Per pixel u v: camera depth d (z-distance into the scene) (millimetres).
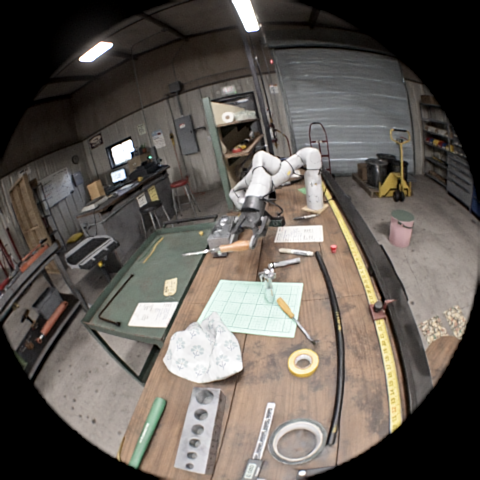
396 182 2963
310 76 3509
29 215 2824
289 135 4356
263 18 2730
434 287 1397
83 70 3158
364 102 3490
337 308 583
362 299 601
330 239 923
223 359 480
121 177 5298
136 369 1476
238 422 375
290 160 1082
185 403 436
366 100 3445
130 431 351
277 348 543
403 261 1839
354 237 892
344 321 555
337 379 402
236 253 990
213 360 490
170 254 1318
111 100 4488
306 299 671
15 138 2806
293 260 831
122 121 4708
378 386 348
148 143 4961
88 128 5006
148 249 1441
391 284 581
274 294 721
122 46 2874
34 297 2709
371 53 2728
